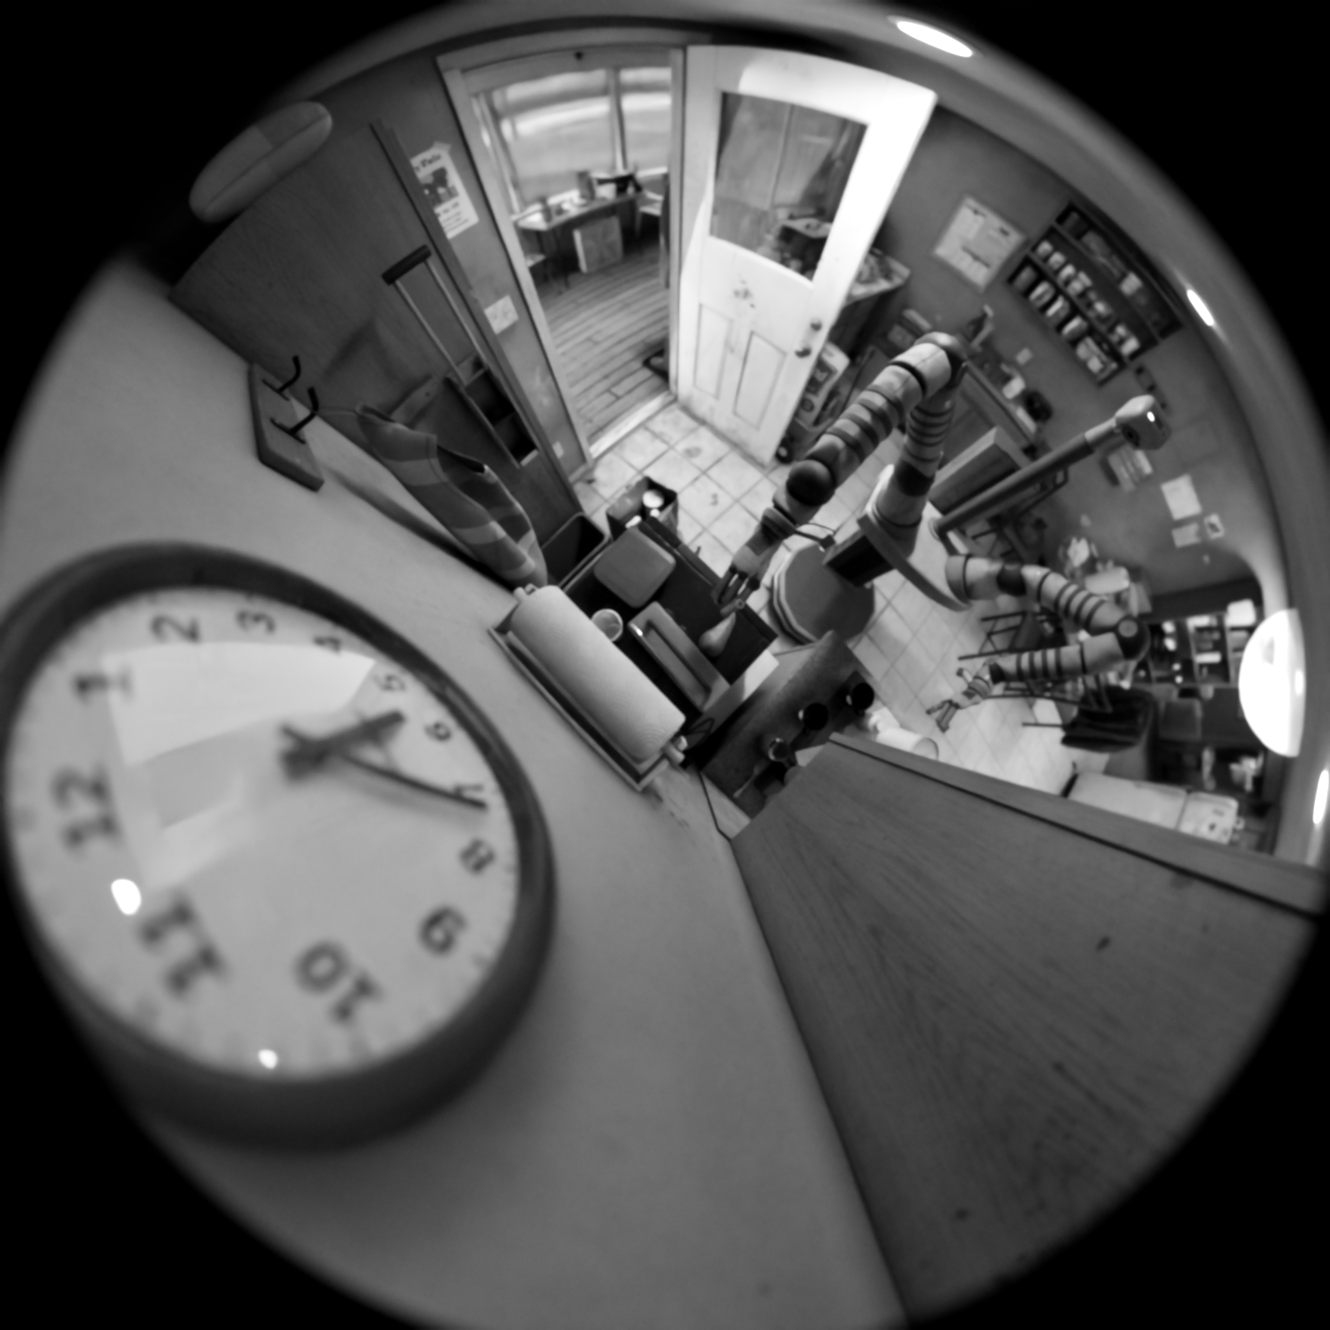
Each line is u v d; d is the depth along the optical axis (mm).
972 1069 68
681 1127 69
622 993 133
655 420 1931
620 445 1925
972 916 158
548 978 113
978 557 743
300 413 281
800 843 420
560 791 275
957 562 795
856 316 1280
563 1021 96
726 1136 70
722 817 680
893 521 793
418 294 316
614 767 431
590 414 1933
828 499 438
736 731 986
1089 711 1372
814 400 1364
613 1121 61
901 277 1053
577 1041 91
